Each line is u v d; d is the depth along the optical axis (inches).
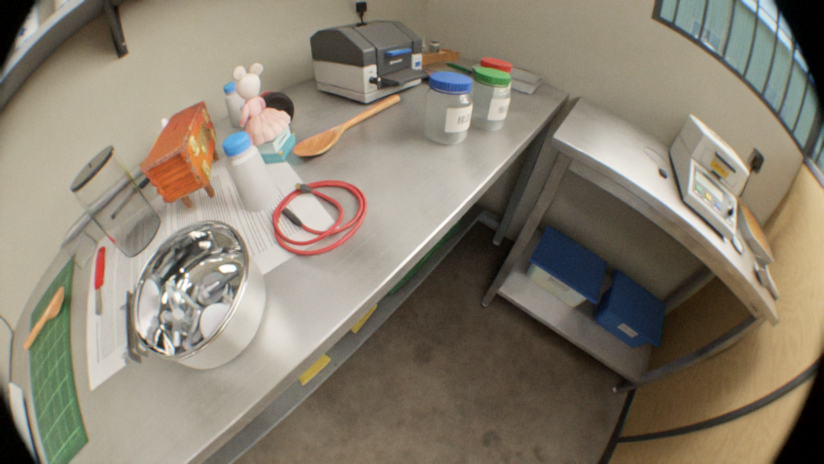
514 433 31.81
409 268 12.34
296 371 8.61
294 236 12.35
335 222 12.48
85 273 9.57
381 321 38.56
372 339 42.98
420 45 22.39
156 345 6.59
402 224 12.95
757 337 8.66
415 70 22.78
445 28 36.26
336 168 15.92
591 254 37.76
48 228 8.57
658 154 20.87
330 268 11.24
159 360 7.54
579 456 27.05
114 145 13.75
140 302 7.07
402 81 20.54
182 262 9.84
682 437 13.00
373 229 12.72
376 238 12.36
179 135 10.80
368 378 38.53
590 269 35.84
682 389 19.28
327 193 14.39
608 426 29.44
